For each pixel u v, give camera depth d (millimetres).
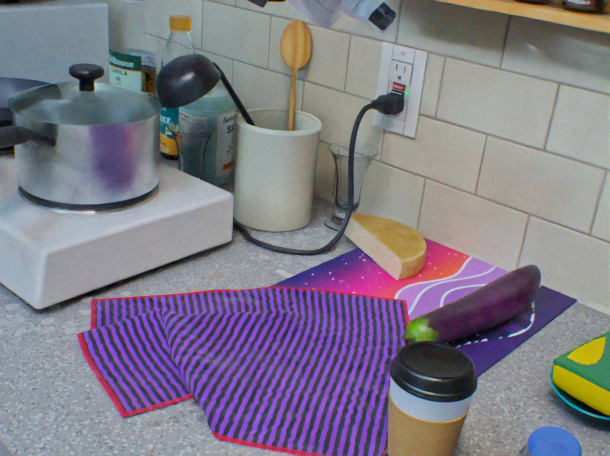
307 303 838
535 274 848
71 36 1281
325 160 1123
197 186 936
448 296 884
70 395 664
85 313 788
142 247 842
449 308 773
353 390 699
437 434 563
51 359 710
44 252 750
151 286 851
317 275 903
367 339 781
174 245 879
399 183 1043
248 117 978
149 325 752
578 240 890
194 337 730
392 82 1003
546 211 907
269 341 757
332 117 1093
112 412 648
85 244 782
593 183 860
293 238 1000
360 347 766
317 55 1082
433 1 936
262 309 817
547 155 888
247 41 1168
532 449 605
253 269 910
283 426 649
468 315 774
